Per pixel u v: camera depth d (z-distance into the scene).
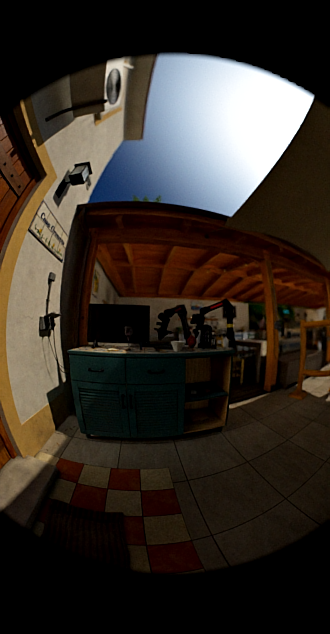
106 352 0.976
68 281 1.376
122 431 0.904
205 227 1.845
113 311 1.227
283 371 1.816
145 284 4.754
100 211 1.333
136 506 0.313
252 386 2.112
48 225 0.813
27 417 0.543
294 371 1.772
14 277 0.577
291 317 5.992
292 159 0.498
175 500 0.378
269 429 0.935
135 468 0.639
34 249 0.731
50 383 0.958
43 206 0.664
